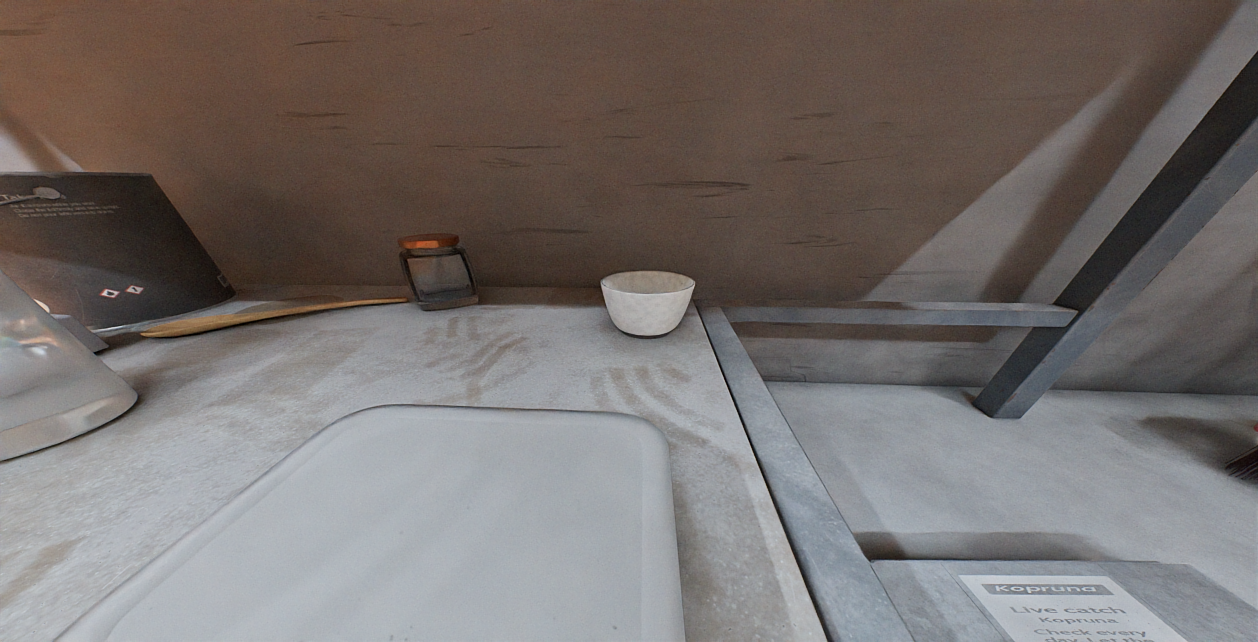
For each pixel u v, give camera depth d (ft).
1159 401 1.815
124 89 1.412
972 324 1.437
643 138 1.373
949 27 1.128
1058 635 0.764
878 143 1.324
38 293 1.077
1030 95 1.210
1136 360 1.775
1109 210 1.395
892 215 1.467
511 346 1.039
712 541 0.473
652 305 0.944
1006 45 1.142
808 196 1.449
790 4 1.125
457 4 1.186
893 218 1.473
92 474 0.598
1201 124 1.085
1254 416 1.694
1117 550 1.102
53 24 1.304
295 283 1.892
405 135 1.431
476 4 1.182
